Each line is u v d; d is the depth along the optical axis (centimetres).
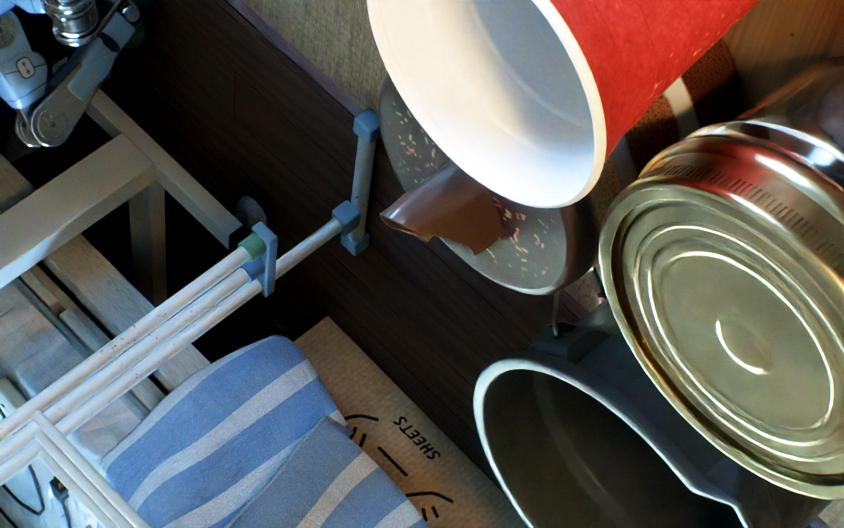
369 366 269.5
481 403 180.0
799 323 48.4
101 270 265.0
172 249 303.6
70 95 244.9
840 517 203.7
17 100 242.1
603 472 189.9
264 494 243.2
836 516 204.2
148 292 293.6
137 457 250.7
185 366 258.2
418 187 56.6
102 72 247.0
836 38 53.6
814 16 53.8
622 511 188.9
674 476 191.3
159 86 271.1
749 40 56.5
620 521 189.0
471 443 262.0
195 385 255.0
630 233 51.8
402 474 261.9
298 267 271.3
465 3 50.6
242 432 252.2
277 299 283.5
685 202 49.2
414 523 247.5
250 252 225.9
